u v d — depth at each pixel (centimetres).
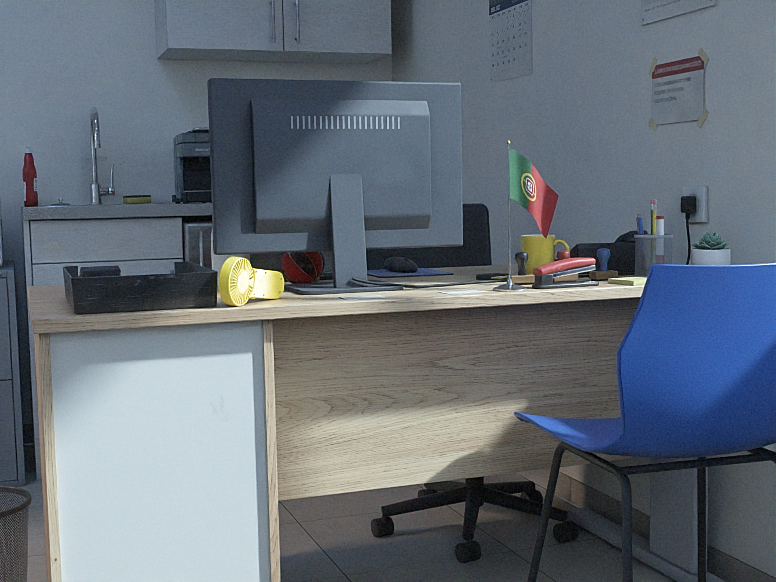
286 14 390.5
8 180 391.7
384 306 196.9
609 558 264.5
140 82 404.9
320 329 207.9
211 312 186.0
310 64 426.9
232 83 207.1
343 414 211.0
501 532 286.4
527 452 225.8
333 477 211.3
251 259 364.1
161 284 185.5
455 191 225.0
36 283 344.6
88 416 184.4
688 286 172.1
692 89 246.0
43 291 230.2
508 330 221.9
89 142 400.4
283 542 281.7
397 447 215.5
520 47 327.1
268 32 388.7
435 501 285.6
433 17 393.3
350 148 214.4
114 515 187.3
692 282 171.9
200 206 356.6
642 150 267.3
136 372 186.6
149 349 187.0
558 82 306.4
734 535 240.1
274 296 201.2
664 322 173.2
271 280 199.6
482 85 355.6
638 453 182.1
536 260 241.5
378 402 213.3
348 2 398.1
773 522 227.2
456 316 217.6
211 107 206.2
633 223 272.9
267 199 209.5
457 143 224.2
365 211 216.6
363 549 274.9
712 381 176.6
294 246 214.0
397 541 280.7
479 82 357.7
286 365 206.1
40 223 343.5
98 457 185.5
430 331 215.9
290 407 207.1
